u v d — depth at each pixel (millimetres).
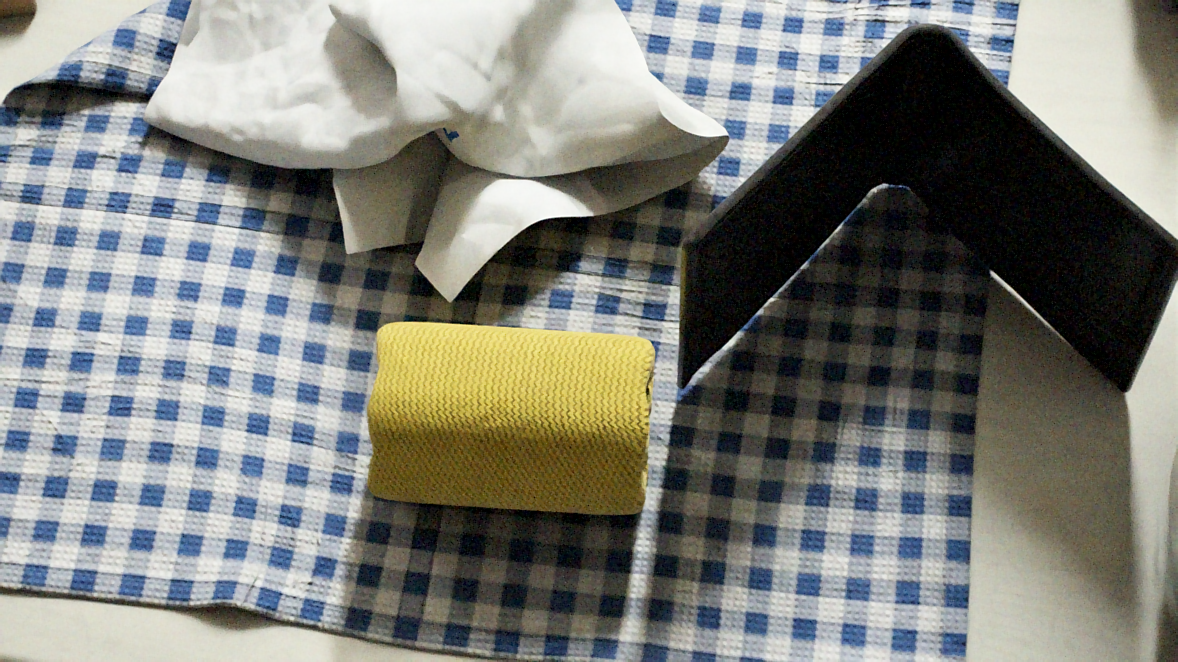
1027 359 936
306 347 947
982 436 923
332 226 968
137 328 952
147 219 973
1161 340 938
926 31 883
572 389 874
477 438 872
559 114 958
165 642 898
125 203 976
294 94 963
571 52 962
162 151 986
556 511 892
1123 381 920
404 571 906
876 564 902
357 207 944
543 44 961
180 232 970
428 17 933
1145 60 991
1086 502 911
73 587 907
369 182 947
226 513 918
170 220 972
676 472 919
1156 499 910
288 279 959
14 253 967
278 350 946
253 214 971
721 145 964
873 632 891
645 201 970
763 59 996
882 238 960
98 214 974
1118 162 972
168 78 987
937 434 923
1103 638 888
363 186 946
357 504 918
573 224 966
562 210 950
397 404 872
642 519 912
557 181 966
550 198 953
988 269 952
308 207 971
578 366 878
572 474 876
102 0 1018
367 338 947
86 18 1014
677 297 951
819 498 913
